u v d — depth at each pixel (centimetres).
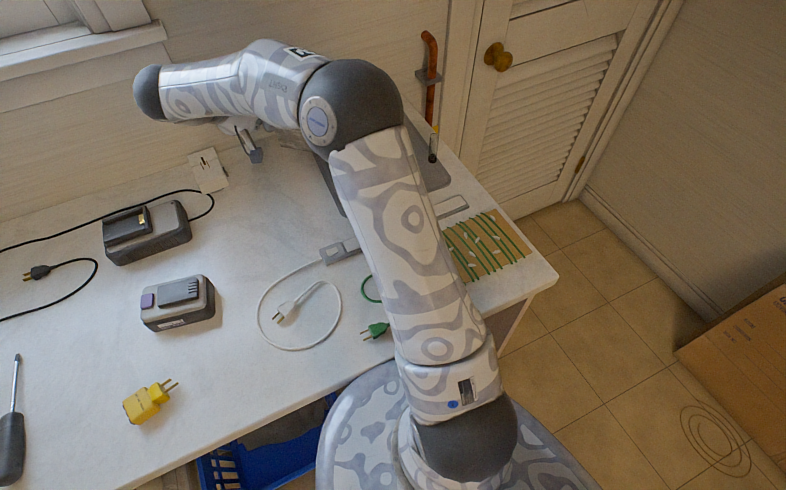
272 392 64.0
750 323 132.9
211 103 44.8
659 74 144.3
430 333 36.6
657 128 152.6
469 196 86.1
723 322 139.7
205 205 87.3
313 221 83.7
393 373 64.3
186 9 72.9
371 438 58.6
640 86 152.5
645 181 165.9
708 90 131.8
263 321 71.1
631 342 159.6
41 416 63.1
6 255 81.4
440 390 37.0
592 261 181.6
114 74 74.3
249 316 71.7
